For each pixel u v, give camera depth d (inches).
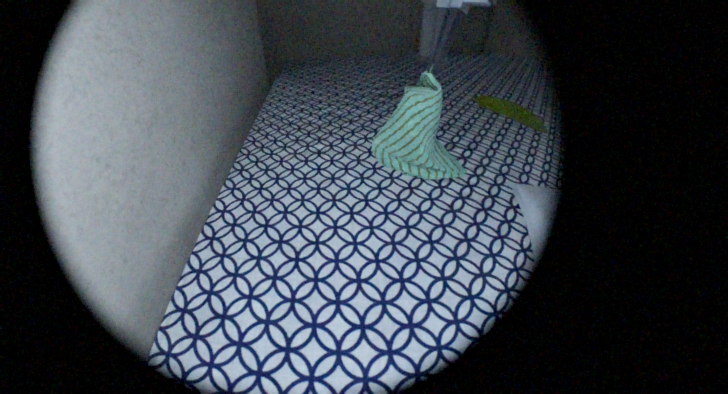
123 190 9.86
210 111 18.38
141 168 11.06
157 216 12.02
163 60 12.77
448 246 11.12
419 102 14.03
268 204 14.73
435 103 13.97
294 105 26.65
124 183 9.94
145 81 11.39
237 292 10.35
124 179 9.96
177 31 14.00
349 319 9.01
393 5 60.37
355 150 18.56
